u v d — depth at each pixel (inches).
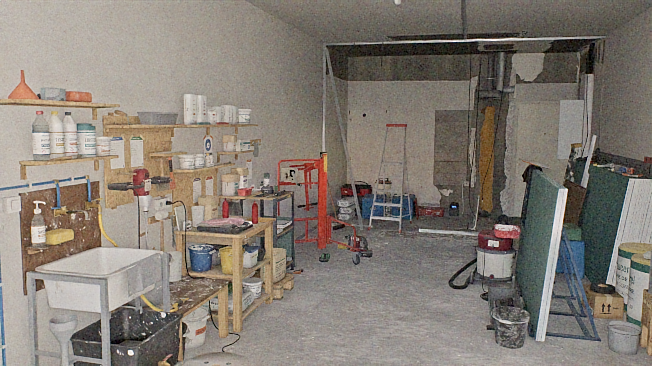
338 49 366.57
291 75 280.43
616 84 272.12
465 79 387.52
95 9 133.51
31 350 116.14
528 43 329.10
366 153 411.13
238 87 217.20
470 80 386.59
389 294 210.03
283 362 149.84
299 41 291.20
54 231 119.17
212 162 184.41
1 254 109.19
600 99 304.57
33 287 115.00
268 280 196.43
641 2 215.39
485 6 225.99
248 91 227.10
